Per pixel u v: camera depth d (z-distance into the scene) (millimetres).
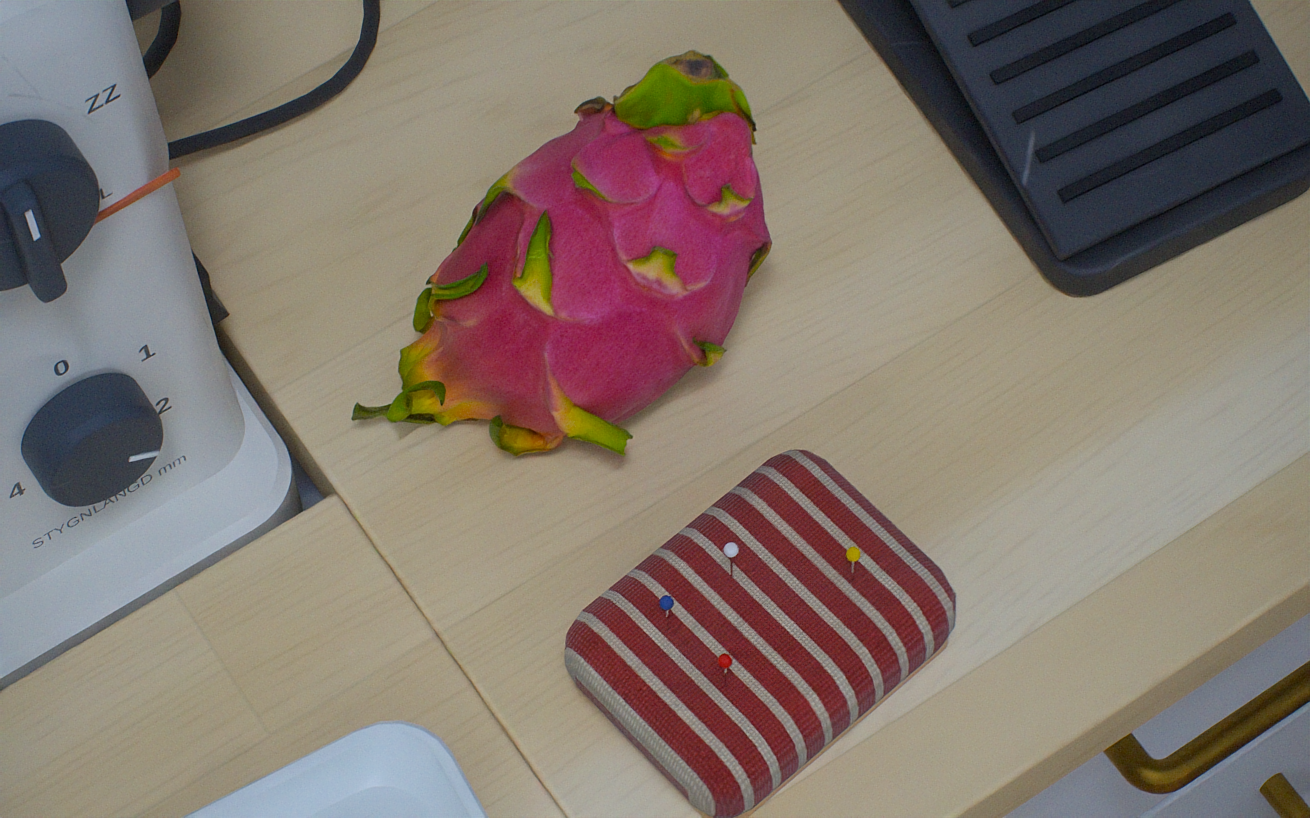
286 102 986
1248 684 1034
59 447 848
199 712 886
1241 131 936
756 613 854
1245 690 1037
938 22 939
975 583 896
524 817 867
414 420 921
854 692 848
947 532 905
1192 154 932
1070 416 921
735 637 851
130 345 861
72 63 767
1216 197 937
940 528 905
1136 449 915
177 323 867
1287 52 981
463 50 993
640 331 871
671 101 863
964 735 874
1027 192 926
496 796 871
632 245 860
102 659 895
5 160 758
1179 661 882
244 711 886
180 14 992
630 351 874
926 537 904
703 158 860
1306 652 1046
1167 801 1080
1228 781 1102
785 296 945
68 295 830
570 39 993
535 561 905
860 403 926
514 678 888
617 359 874
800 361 934
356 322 946
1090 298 940
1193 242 939
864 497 876
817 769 871
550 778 873
